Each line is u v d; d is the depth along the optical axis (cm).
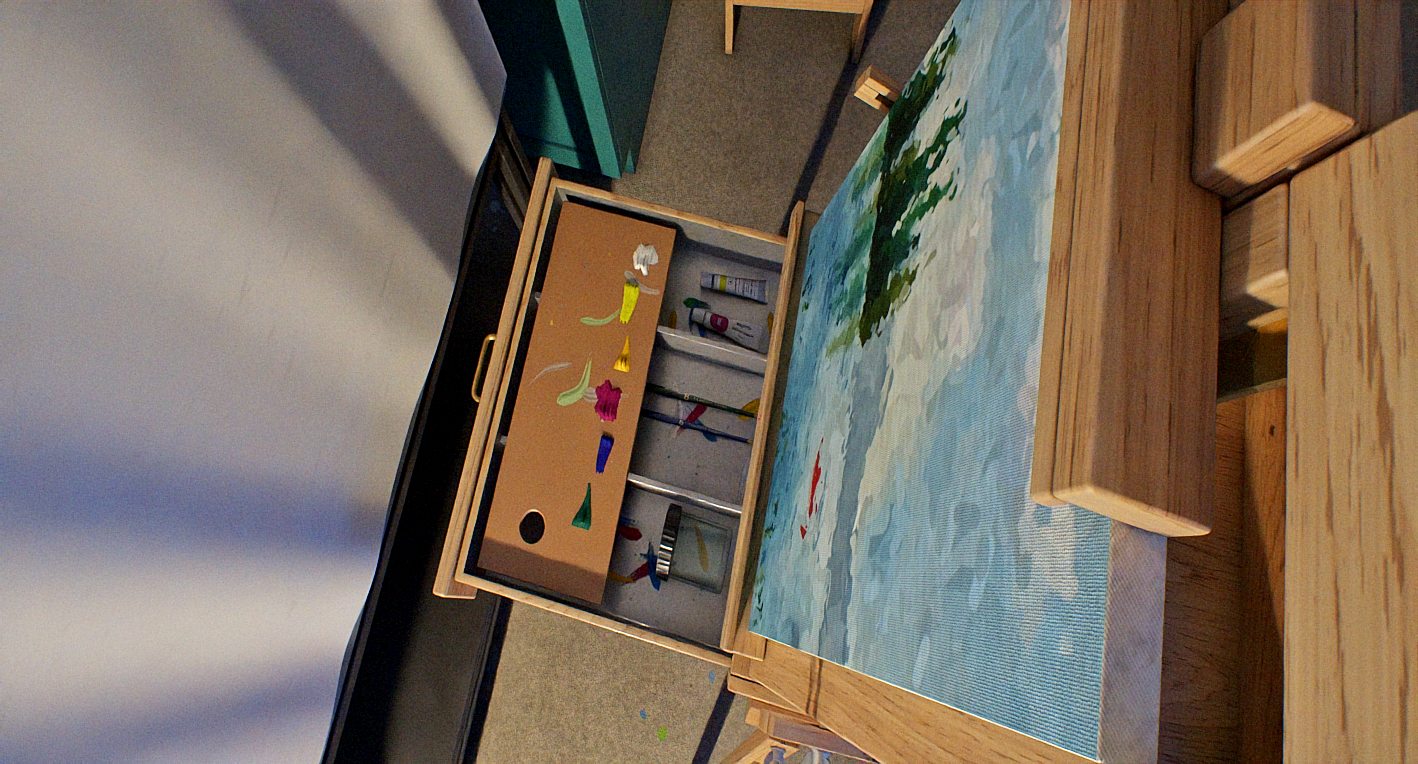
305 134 55.3
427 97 73.4
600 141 143.6
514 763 140.5
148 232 43.7
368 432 73.0
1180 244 18.9
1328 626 14.6
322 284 60.7
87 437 42.2
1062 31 26.8
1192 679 69.9
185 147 44.8
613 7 127.7
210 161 46.9
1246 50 18.2
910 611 29.5
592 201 76.3
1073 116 21.2
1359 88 16.5
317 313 61.0
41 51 35.6
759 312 78.4
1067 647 19.6
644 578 72.8
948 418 29.6
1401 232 14.7
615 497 69.2
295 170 54.9
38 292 38.0
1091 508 18.4
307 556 65.2
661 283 73.7
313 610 68.2
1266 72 17.4
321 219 58.9
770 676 54.3
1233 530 72.7
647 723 141.2
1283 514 67.4
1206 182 19.0
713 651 65.1
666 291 79.2
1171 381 18.1
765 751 66.7
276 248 54.5
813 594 42.4
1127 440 17.6
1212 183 19.0
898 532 32.2
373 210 65.9
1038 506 22.3
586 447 70.3
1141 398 17.8
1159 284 18.5
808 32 173.0
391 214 69.0
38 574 40.2
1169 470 17.7
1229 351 20.4
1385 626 13.5
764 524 58.6
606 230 75.2
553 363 72.3
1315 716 14.5
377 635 123.5
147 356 45.4
